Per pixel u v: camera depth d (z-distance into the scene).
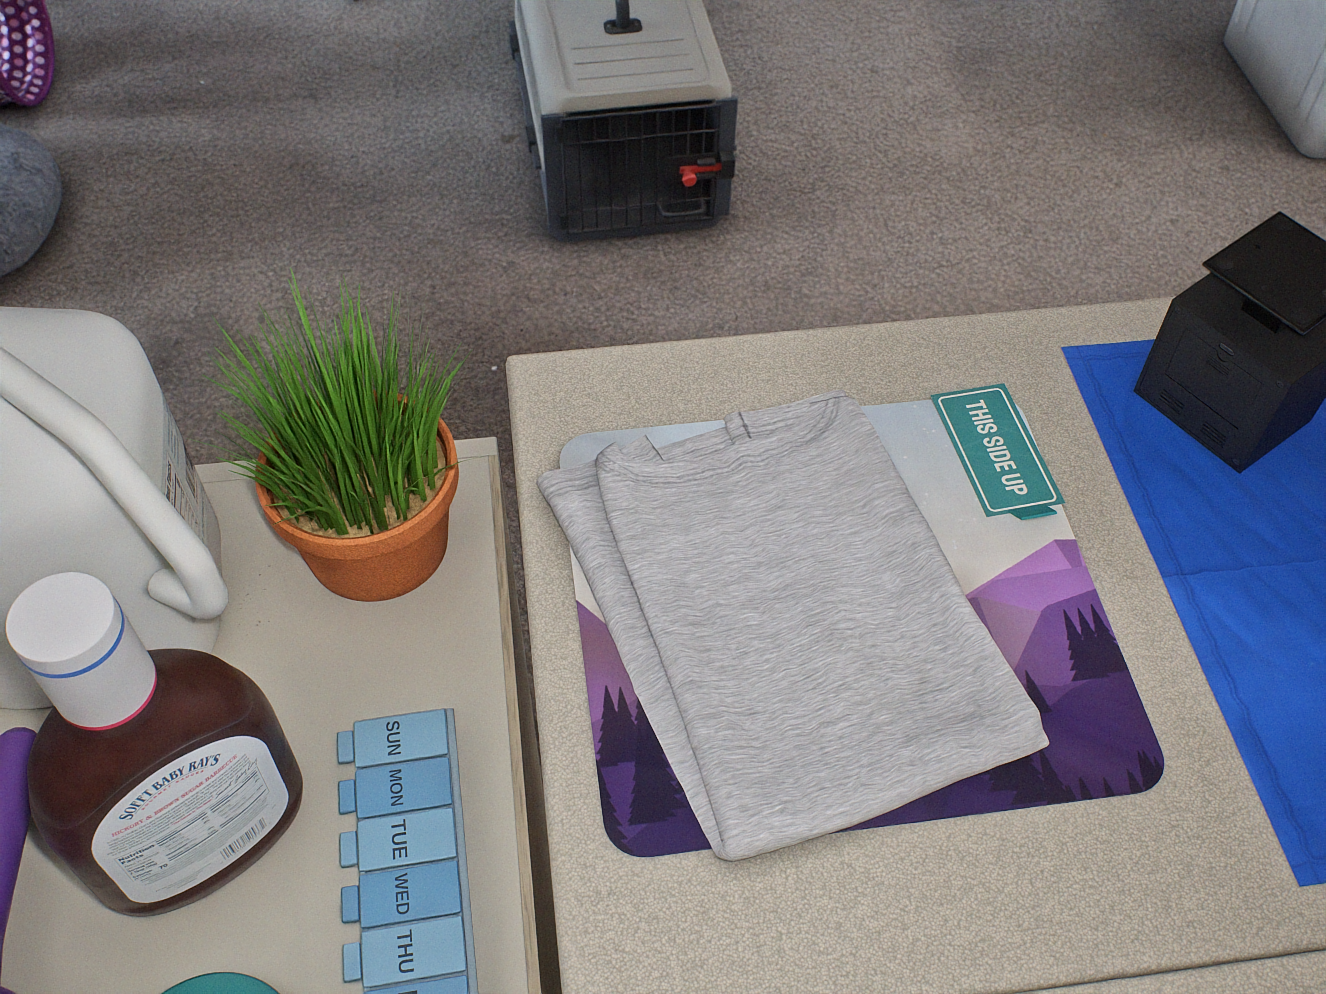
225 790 0.609
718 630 0.645
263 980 0.649
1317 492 0.719
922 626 0.647
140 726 0.546
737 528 0.685
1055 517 0.704
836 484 0.702
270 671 0.755
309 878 0.681
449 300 2.098
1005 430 0.740
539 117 2.047
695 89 1.980
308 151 2.319
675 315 2.086
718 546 0.676
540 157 2.088
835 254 2.178
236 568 0.797
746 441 0.720
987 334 0.789
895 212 2.245
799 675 0.630
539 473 0.719
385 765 0.720
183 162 2.295
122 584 0.663
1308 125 2.320
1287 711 0.636
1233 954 0.566
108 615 0.499
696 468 0.713
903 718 0.617
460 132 2.358
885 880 0.582
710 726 0.606
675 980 0.554
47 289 2.098
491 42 2.527
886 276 2.148
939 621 0.644
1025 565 0.685
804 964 0.559
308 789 0.711
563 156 2.022
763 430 0.732
